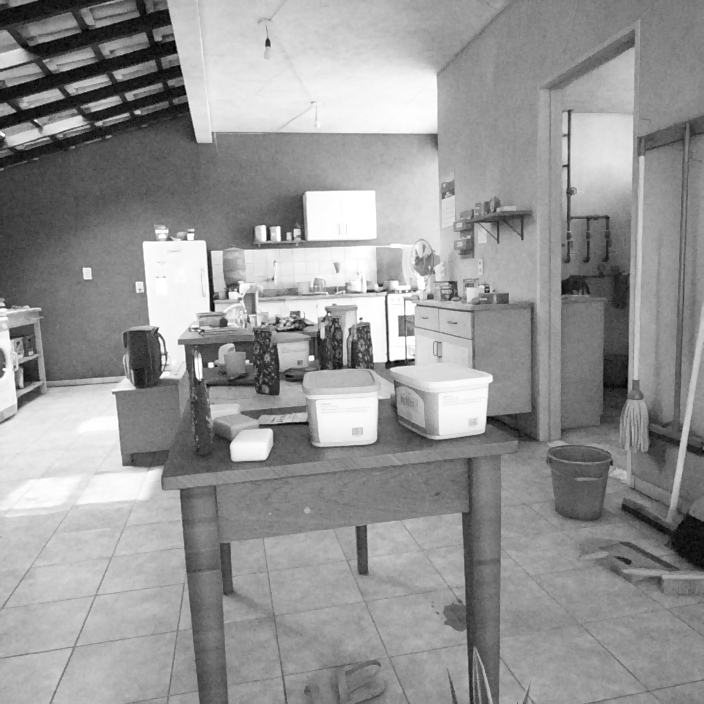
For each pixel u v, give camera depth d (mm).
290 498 964
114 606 1989
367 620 1846
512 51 3704
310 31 4004
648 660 1607
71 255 6398
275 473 913
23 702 1545
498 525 1031
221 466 918
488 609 1049
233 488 942
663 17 2458
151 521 2690
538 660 1624
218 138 6569
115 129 5921
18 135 5289
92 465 3578
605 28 2821
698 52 2294
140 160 6430
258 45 4205
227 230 6702
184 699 1530
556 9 3207
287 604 1956
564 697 1480
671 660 1603
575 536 2364
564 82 3300
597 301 3878
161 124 6432
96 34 3918
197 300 6118
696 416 2425
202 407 963
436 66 4781
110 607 1984
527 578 2057
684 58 2363
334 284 7019
